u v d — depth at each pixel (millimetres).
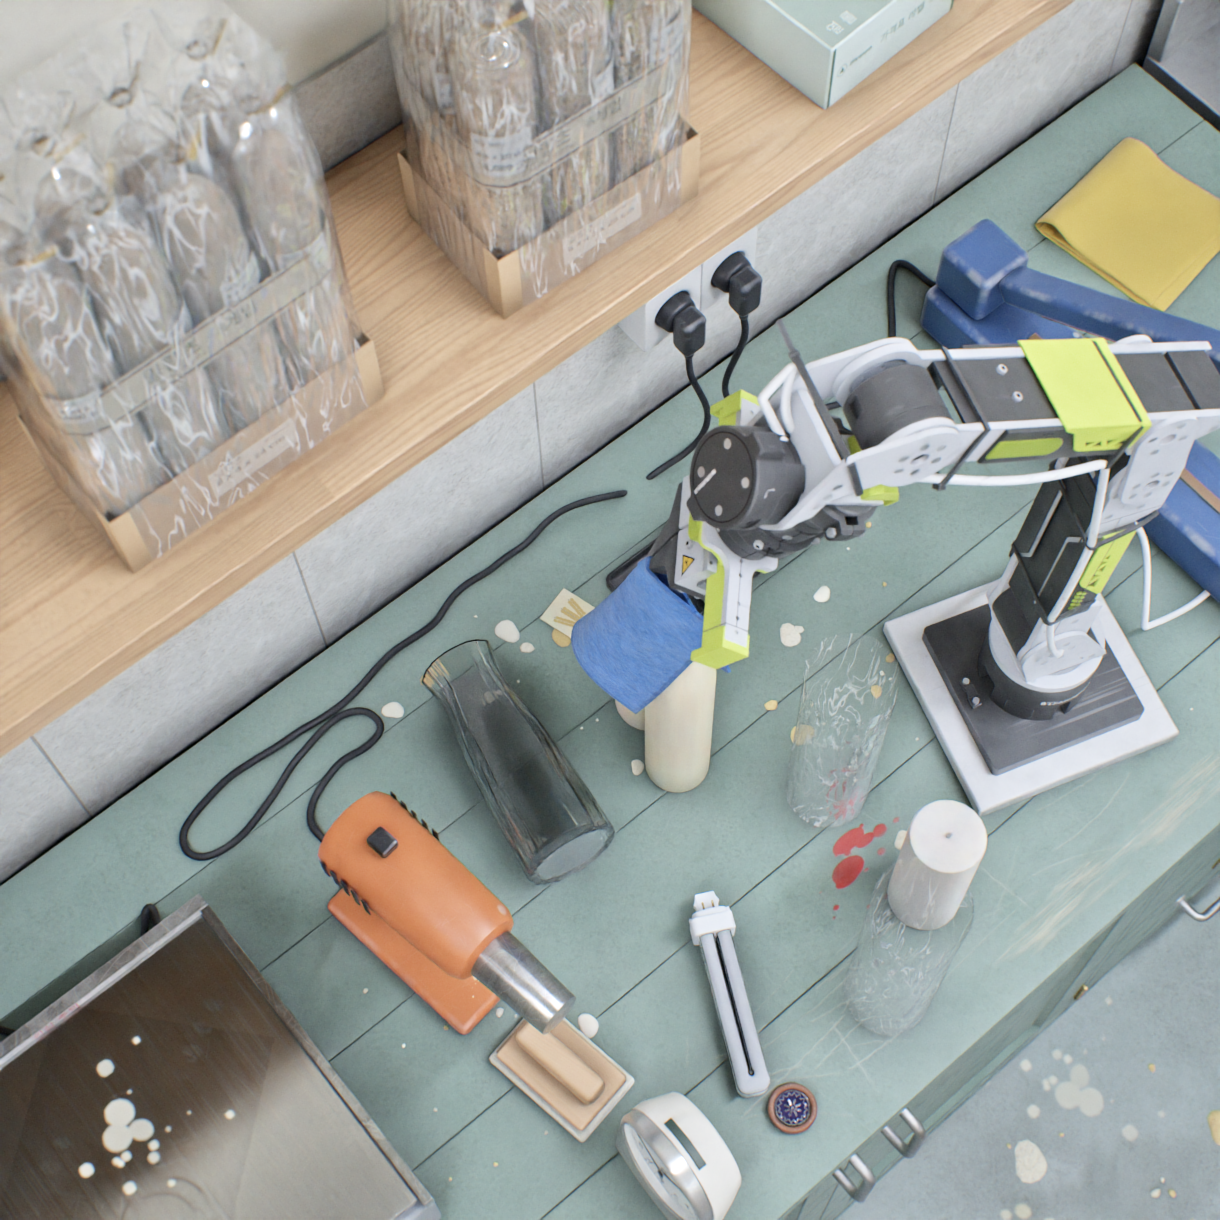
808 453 1173
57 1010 1501
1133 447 1280
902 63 1309
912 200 1939
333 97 1227
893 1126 1989
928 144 1870
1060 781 1667
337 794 1680
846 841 1658
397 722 1709
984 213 1942
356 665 1733
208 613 1587
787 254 1835
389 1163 1457
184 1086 1483
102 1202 1446
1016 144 2014
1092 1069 2428
